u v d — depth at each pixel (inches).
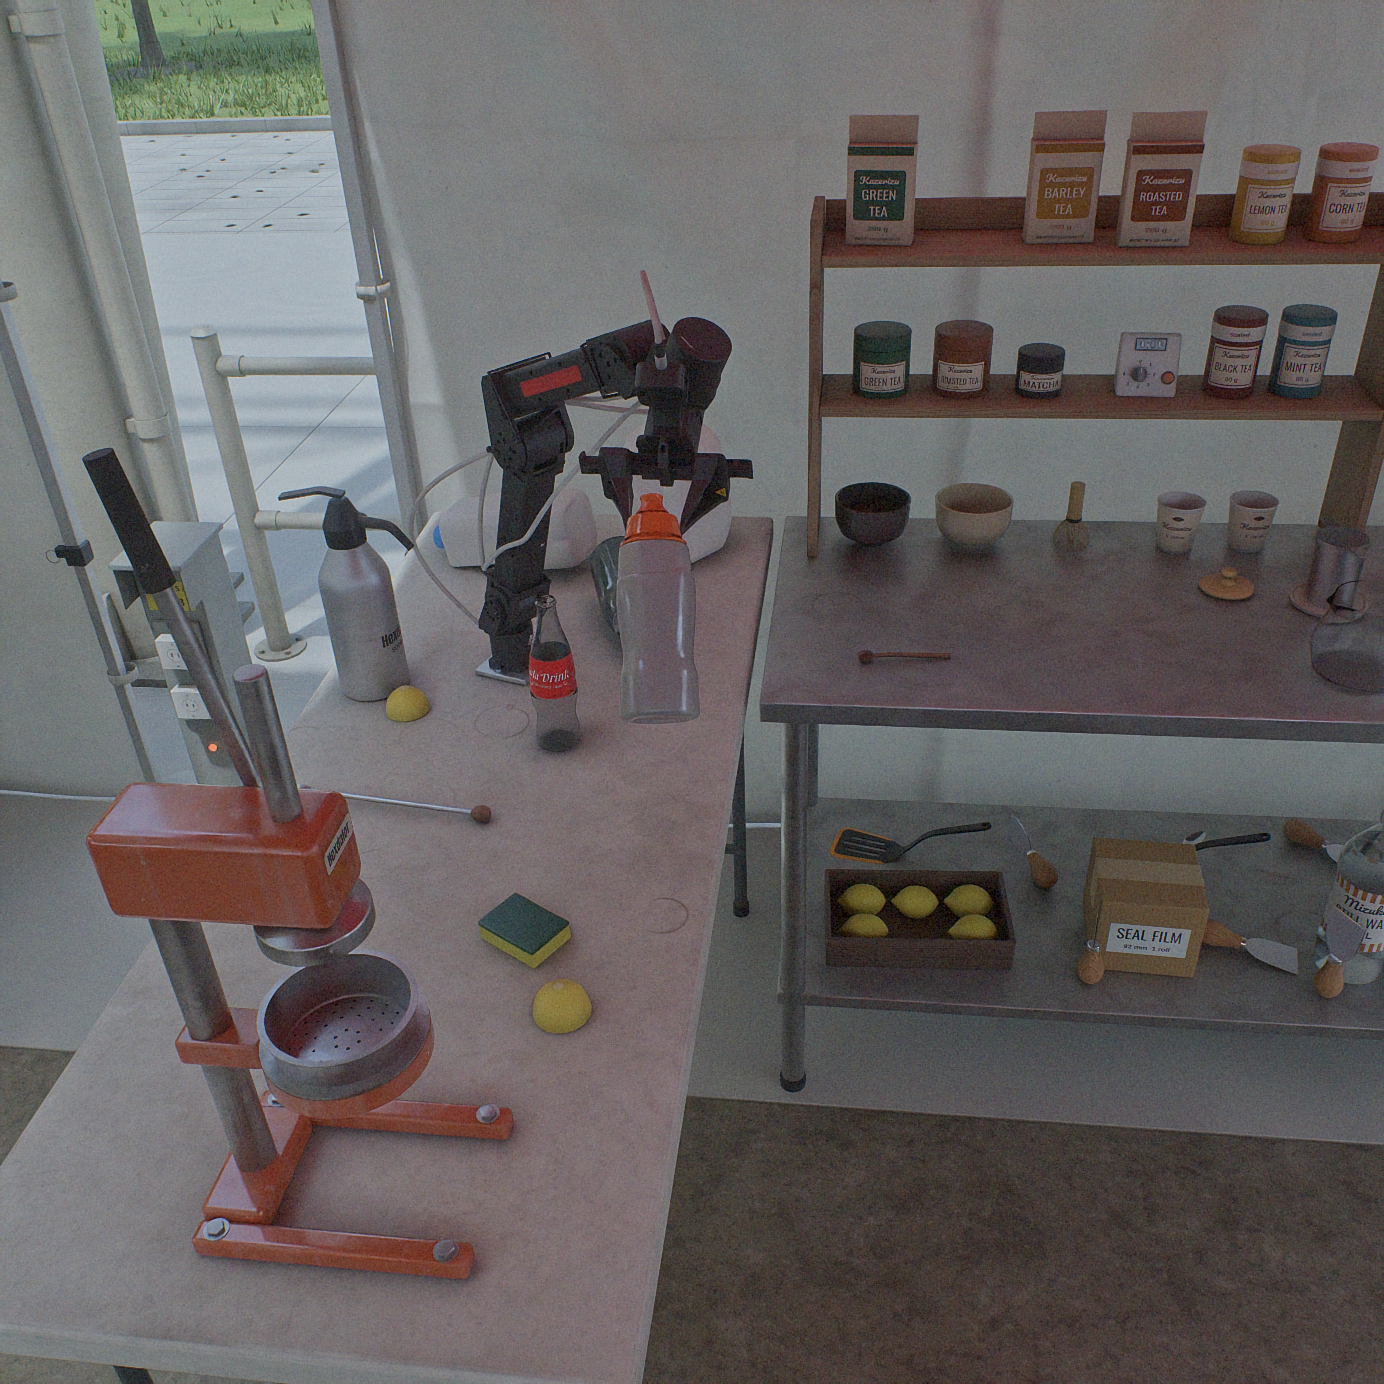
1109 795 103.83
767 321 86.26
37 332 116.77
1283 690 67.27
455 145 82.83
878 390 76.88
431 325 89.28
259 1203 42.50
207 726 98.99
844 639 73.40
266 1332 39.99
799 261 84.18
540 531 65.51
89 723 112.54
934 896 85.96
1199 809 103.41
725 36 78.17
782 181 82.19
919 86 77.94
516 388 59.54
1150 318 83.56
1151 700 67.00
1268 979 80.97
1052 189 70.39
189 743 100.14
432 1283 41.15
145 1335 40.09
